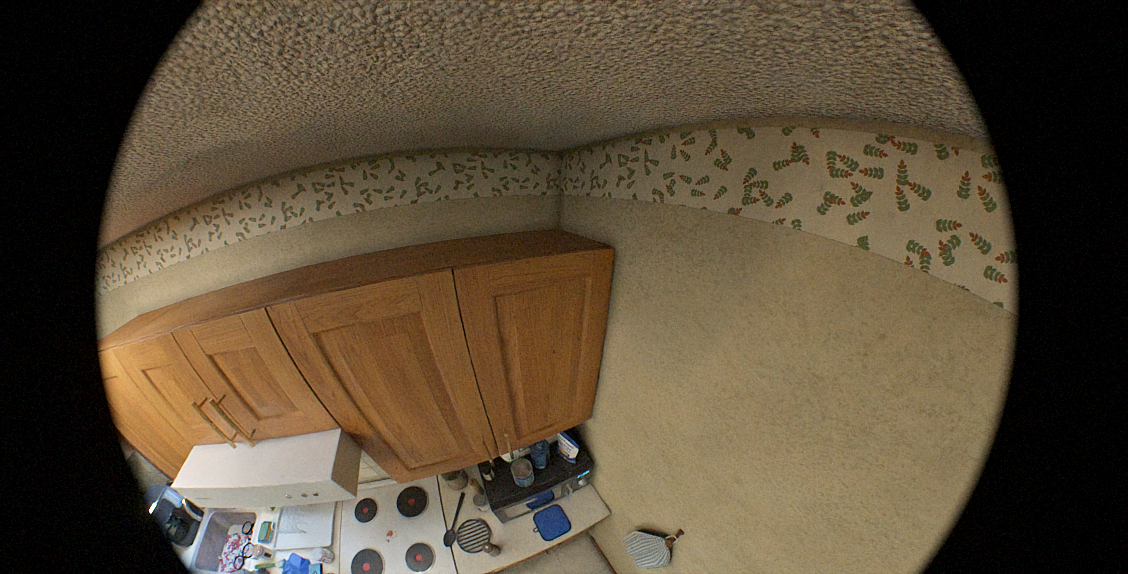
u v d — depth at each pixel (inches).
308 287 12.80
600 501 36.22
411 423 19.34
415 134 14.79
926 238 2.89
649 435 22.32
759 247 10.66
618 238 22.05
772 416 10.54
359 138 12.30
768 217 9.76
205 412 7.13
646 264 19.45
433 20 3.66
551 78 8.25
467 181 24.46
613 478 31.26
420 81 7.07
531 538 29.47
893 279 4.48
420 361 17.59
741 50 4.02
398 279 14.39
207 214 9.42
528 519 32.86
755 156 9.37
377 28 3.26
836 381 7.10
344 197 18.45
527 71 7.54
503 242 23.96
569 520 32.84
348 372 14.65
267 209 13.96
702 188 13.09
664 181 15.69
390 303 14.67
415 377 17.82
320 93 5.22
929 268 2.92
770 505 9.59
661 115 11.79
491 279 17.84
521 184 27.57
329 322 12.69
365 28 3.07
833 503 5.71
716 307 14.05
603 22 4.29
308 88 4.53
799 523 7.24
